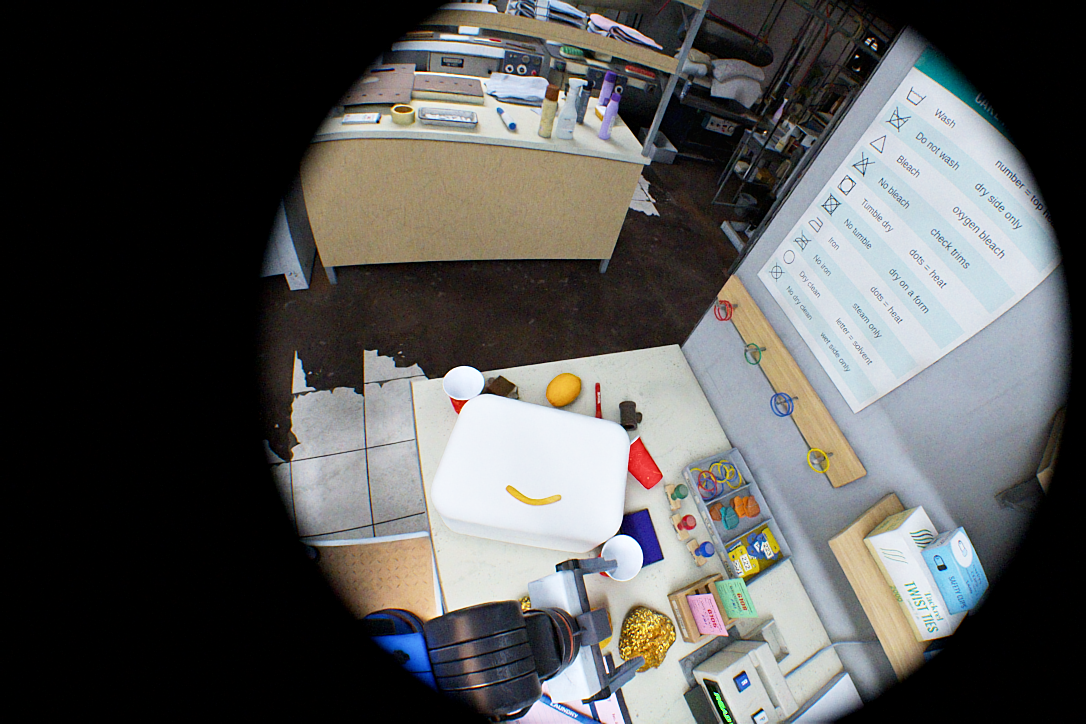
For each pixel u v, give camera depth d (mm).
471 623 238
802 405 762
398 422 1492
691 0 1321
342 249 1591
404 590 968
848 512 712
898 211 558
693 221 3538
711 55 4335
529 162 1683
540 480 599
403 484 1362
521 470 597
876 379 632
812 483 785
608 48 1384
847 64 5086
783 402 738
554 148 1656
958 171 469
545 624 306
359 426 1412
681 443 946
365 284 1804
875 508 580
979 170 443
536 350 1991
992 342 470
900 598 480
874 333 625
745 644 643
